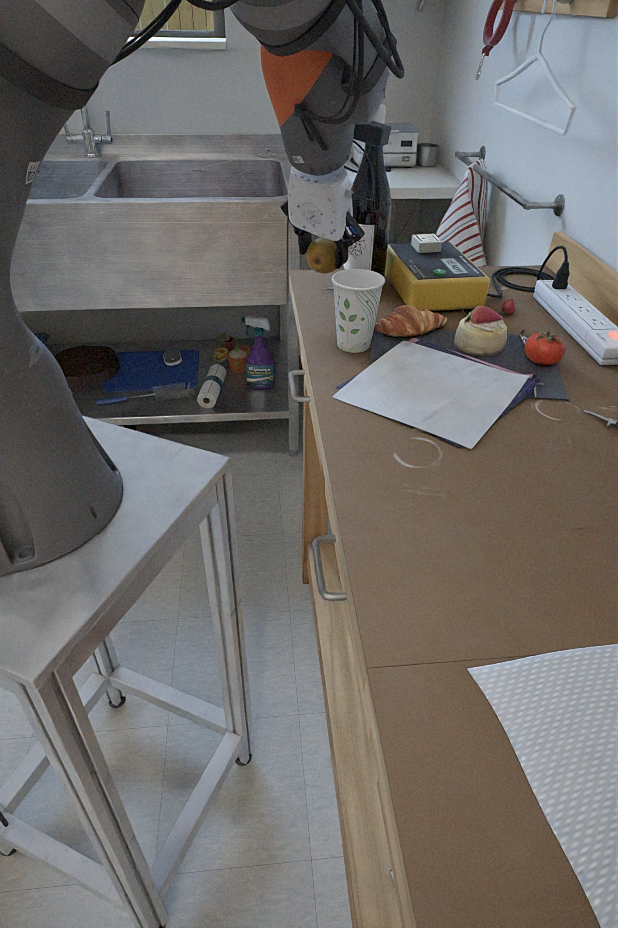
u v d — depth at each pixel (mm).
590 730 466
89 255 1693
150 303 1795
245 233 1697
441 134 2016
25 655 586
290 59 737
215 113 2043
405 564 600
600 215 1134
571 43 1205
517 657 518
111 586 656
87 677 1497
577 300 1047
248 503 2015
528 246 1430
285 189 1818
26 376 598
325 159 853
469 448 756
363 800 1117
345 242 997
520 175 1454
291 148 853
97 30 460
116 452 845
